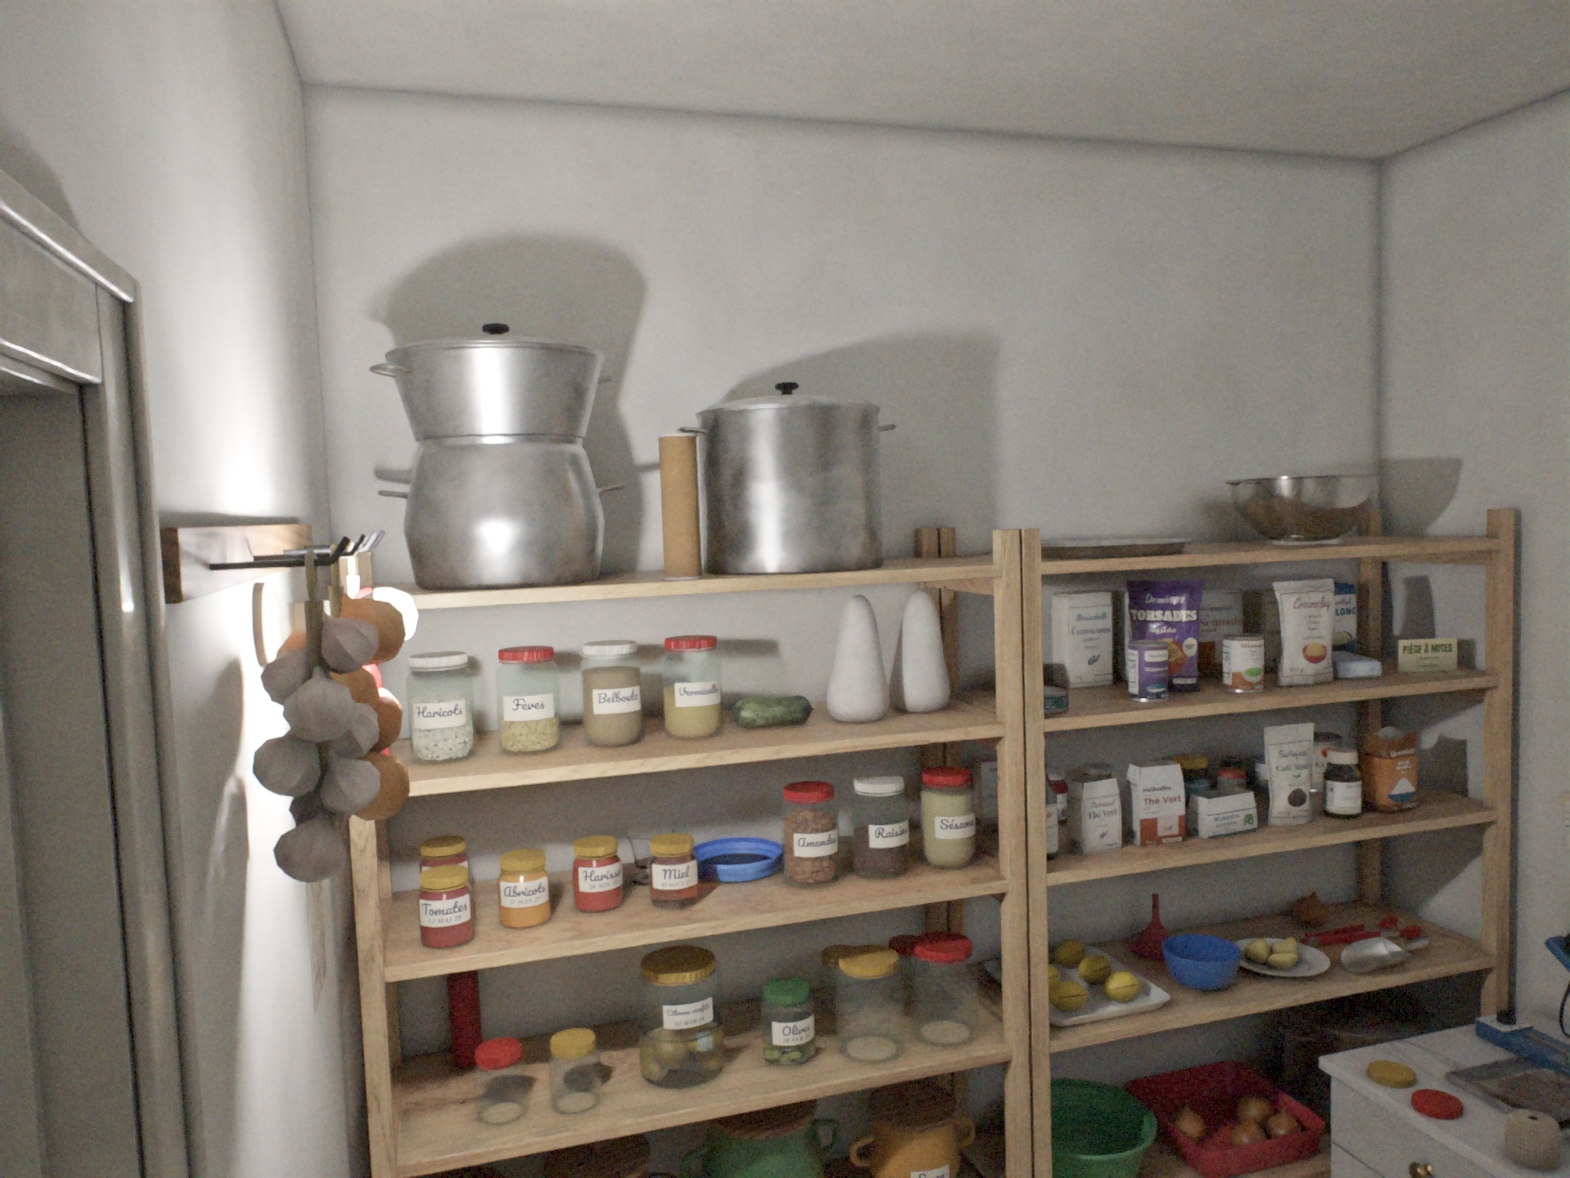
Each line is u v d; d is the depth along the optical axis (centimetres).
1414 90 216.2
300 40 176.9
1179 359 249.5
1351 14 180.7
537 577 178.2
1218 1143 236.8
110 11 71.0
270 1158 104.5
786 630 226.5
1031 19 178.4
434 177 202.0
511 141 205.4
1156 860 210.9
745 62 191.6
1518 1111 185.1
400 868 207.3
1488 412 239.2
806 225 222.7
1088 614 233.4
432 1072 202.8
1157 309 247.1
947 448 234.4
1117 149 241.9
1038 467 240.9
